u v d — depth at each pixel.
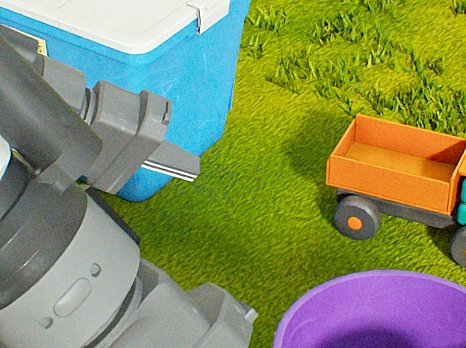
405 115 2.928
